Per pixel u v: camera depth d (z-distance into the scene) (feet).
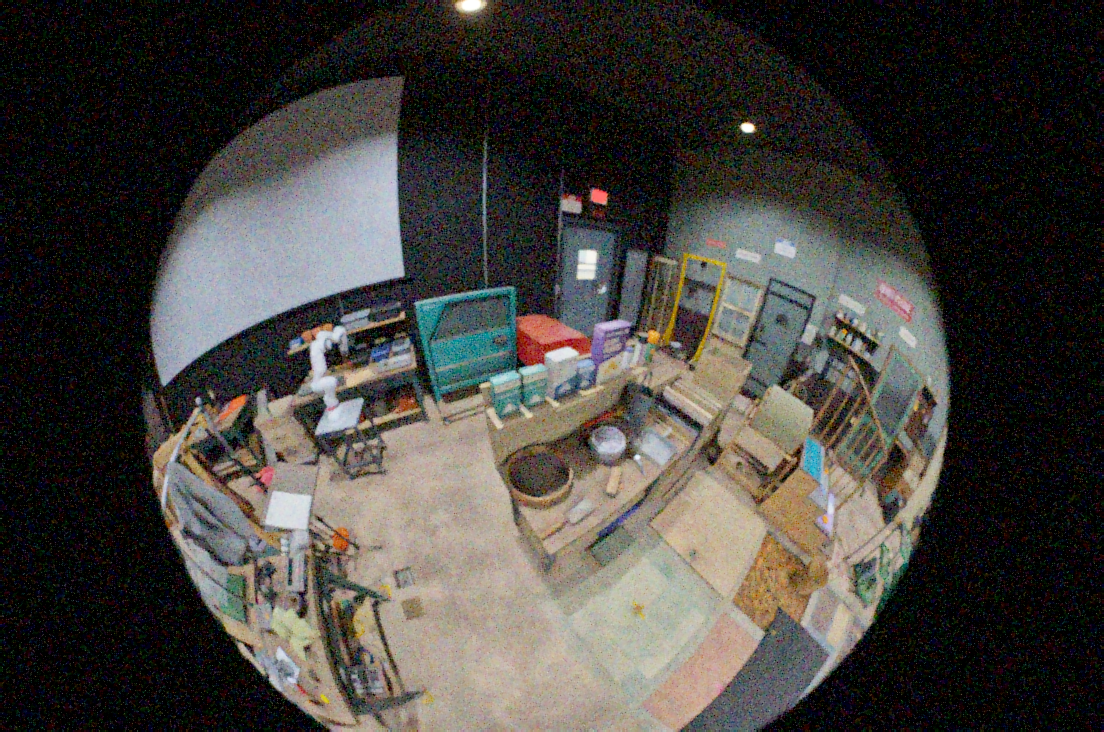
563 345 8.609
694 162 8.786
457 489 6.151
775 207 6.294
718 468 6.724
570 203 8.761
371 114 2.903
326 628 1.134
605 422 5.039
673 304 14.611
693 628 2.762
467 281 8.447
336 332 5.869
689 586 3.688
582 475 3.910
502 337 8.865
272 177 2.021
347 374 6.004
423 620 3.000
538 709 1.593
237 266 2.594
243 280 3.000
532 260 9.457
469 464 6.965
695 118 5.321
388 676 1.390
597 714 1.415
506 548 4.827
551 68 3.886
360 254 5.584
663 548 4.685
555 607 3.640
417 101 3.432
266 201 2.362
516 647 2.823
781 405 4.612
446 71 2.965
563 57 3.161
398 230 5.935
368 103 2.530
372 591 2.898
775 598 2.549
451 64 2.794
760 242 7.980
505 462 4.082
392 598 3.228
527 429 3.947
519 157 6.554
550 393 3.343
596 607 3.607
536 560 4.608
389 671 1.496
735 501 5.452
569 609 3.597
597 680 2.146
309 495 2.614
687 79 2.850
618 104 6.068
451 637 2.815
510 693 1.896
